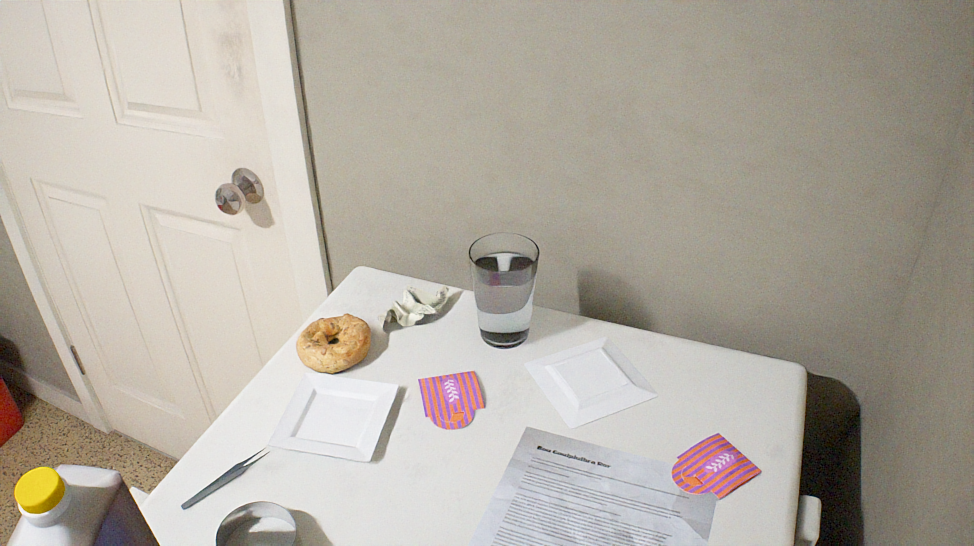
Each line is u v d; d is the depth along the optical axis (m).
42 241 1.488
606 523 0.652
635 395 0.788
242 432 0.751
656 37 0.765
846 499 0.854
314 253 1.123
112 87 1.139
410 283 0.977
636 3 0.753
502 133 0.904
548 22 0.803
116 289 1.459
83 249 1.433
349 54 0.925
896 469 0.673
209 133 1.104
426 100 0.919
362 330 0.849
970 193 0.612
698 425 0.752
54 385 1.887
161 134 1.143
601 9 0.772
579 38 0.800
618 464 0.712
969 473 0.476
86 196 1.345
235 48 0.989
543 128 0.879
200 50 1.031
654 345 0.863
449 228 1.017
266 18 0.921
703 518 0.651
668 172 0.846
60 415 1.909
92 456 1.786
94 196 1.333
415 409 0.782
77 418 1.902
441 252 1.046
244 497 0.678
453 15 0.841
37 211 1.432
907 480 0.626
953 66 0.652
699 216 0.861
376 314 0.922
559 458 0.721
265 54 0.954
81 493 0.466
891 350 0.812
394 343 0.874
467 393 0.794
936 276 0.683
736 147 0.797
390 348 0.867
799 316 0.879
